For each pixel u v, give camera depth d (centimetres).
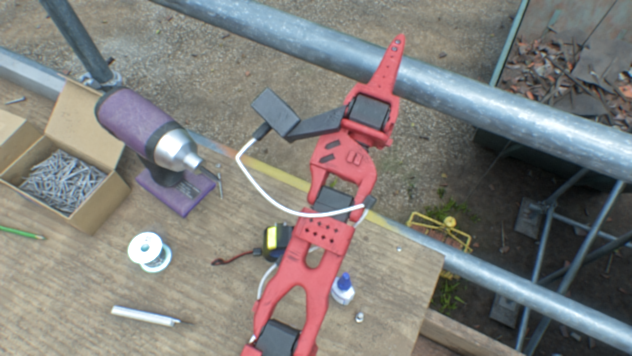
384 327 62.2
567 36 499.7
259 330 36.8
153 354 59.7
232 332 61.3
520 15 424.8
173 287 64.4
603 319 75.5
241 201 71.9
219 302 63.4
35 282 64.3
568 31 504.4
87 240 67.8
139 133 47.9
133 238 68.2
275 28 49.8
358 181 37.1
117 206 70.7
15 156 70.7
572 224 397.6
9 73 79.8
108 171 68.4
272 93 35.0
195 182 63.9
